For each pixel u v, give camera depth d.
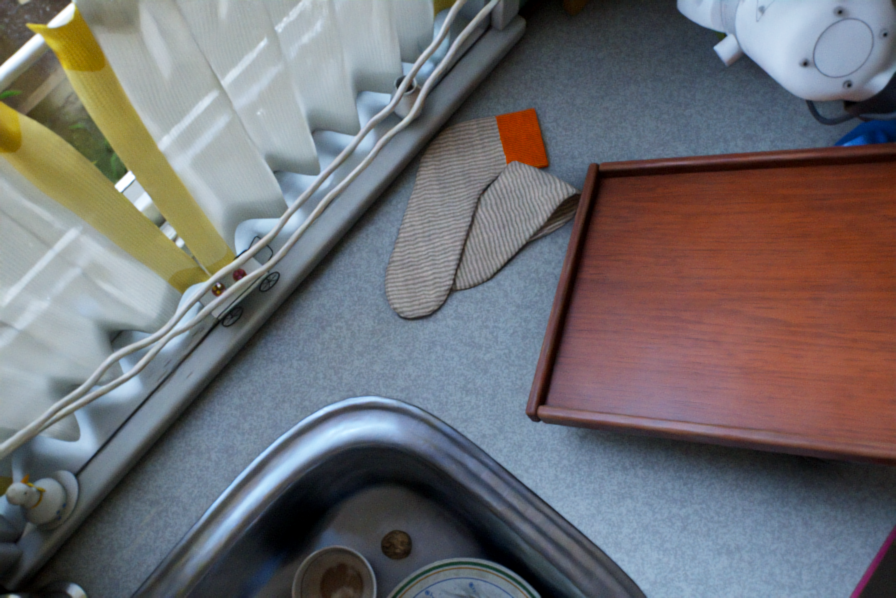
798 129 0.798
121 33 0.452
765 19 0.525
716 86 0.816
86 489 0.689
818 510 0.688
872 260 0.614
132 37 0.456
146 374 0.718
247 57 0.587
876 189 0.642
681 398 0.624
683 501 0.694
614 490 0.698
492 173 0.790
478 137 0.803
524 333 0.744
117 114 0.479
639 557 0.681
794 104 0.807
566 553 0.682
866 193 0.644
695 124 0.804
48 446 0.701
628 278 0.703
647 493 0.696
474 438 0.715
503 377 0.731
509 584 0.796
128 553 0.695
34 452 0.700
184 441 0.723
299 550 0.826
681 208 0.716
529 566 0.769
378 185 0.771
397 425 0.720
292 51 0.648
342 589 0.813
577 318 0.705
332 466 0.738
